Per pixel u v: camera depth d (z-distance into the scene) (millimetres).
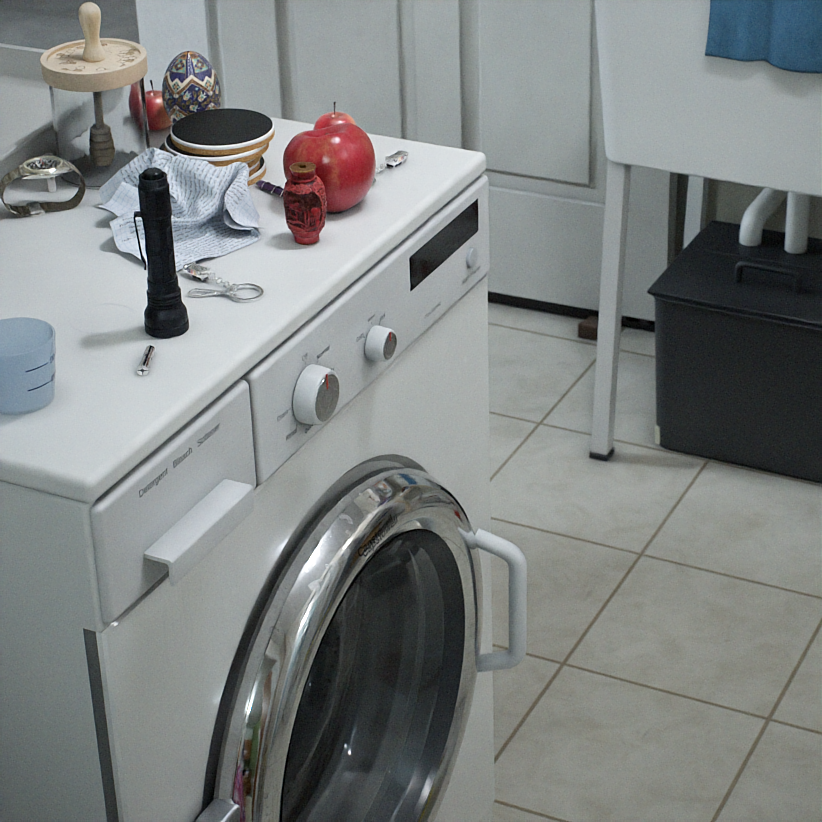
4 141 2066
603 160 3698
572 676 2874
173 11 3983
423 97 3777
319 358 1779
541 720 2787
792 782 2667
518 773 2689
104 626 1553
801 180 3008
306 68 3857
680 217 3794
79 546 1518
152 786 1658
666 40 2992
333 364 1806
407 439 1992
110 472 1509
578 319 3852
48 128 1999
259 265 1807
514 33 3651
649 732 2762
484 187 2039
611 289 3245
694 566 3114
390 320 1897
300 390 1743
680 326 3296
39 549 1538
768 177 3029
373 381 1899
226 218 1852
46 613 1565
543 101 3687
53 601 1556
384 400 1927
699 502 3275
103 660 1560
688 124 3044
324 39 3813
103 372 1634
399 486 1904
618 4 2997
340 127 1900
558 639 2952
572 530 3207
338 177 1868
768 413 3300
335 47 3811
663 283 3312
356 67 3812
